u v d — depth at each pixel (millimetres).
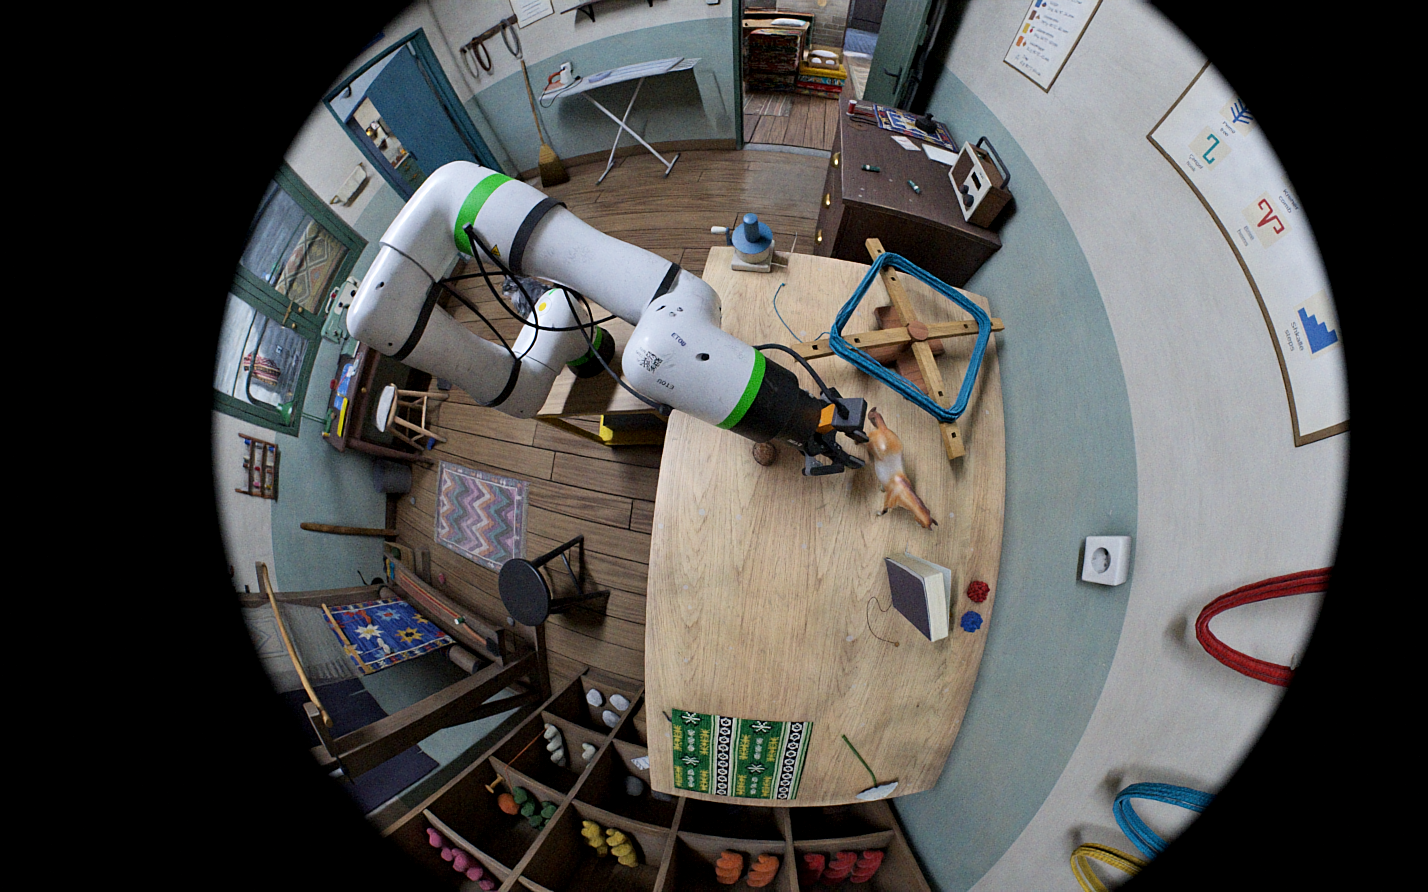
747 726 479
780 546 569
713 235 1646
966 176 579
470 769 243
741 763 454
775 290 676
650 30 758
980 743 396
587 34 645
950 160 689
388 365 1045
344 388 583
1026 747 280
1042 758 230
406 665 573
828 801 430
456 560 1167
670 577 545
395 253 148
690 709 484
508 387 458
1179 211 124
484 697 612
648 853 308
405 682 470
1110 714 166
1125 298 287
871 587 560
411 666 597
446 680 708
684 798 509
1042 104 303
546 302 545
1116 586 269
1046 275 481
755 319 658
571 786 537
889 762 464
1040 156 392
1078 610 329
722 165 1810
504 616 1140
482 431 1338
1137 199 196
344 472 692
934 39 604
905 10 445
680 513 571
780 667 518
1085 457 393
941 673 522
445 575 1132
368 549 825
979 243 654
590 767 520
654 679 495
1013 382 617
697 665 509
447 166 159
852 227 712
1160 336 228
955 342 678
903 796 518
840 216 695
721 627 530
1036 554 474
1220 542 107
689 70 1133
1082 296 388
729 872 274
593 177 1773
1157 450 241
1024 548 513
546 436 1361
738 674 510
